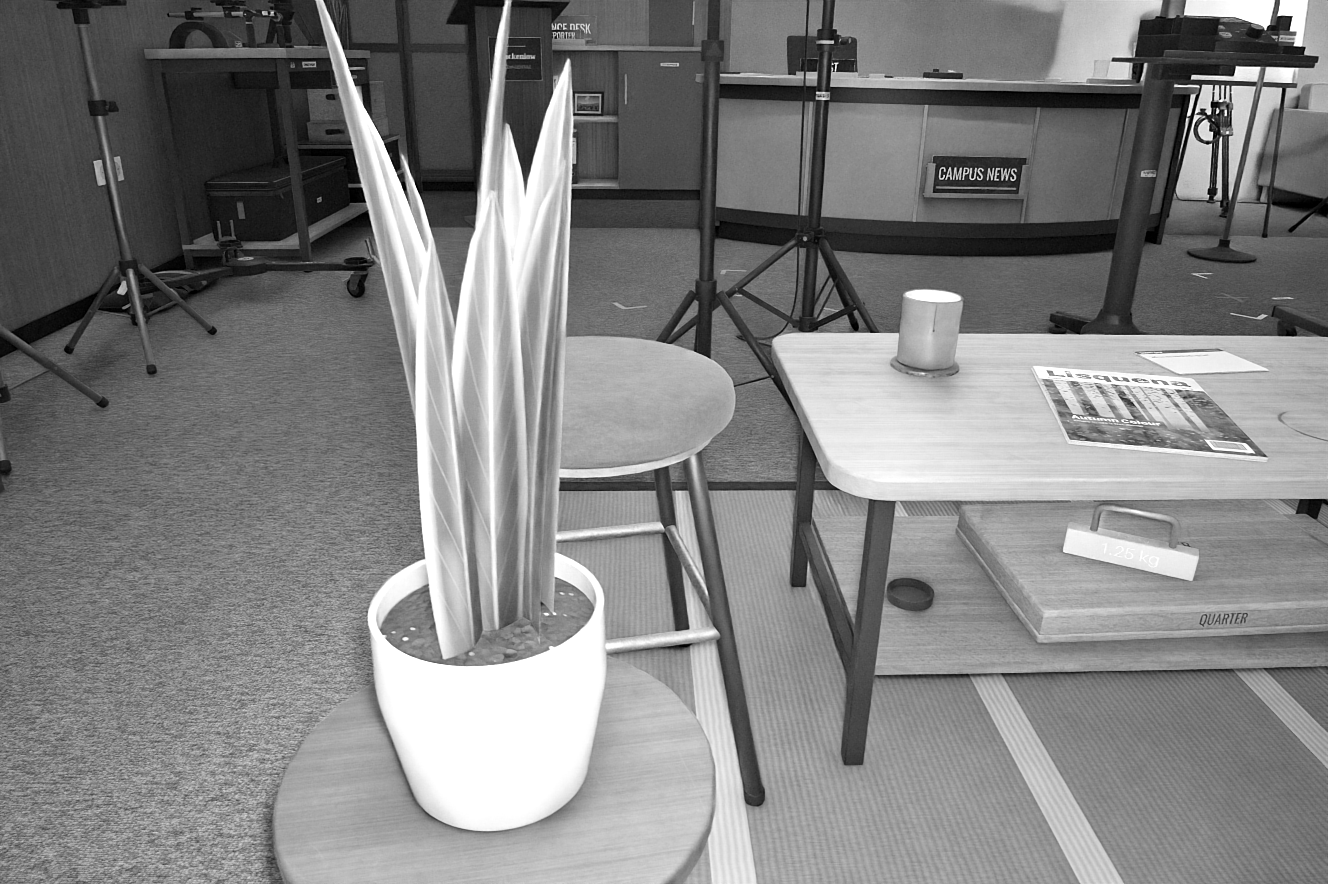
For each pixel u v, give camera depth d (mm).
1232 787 1114
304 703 1256
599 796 611
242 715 1230
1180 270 4030
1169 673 1328
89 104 2425
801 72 4020
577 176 5803
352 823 585
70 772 1122
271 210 3730
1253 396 1195
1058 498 956
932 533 1440
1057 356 1347
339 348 2789
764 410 2333
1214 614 1169
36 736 1180
